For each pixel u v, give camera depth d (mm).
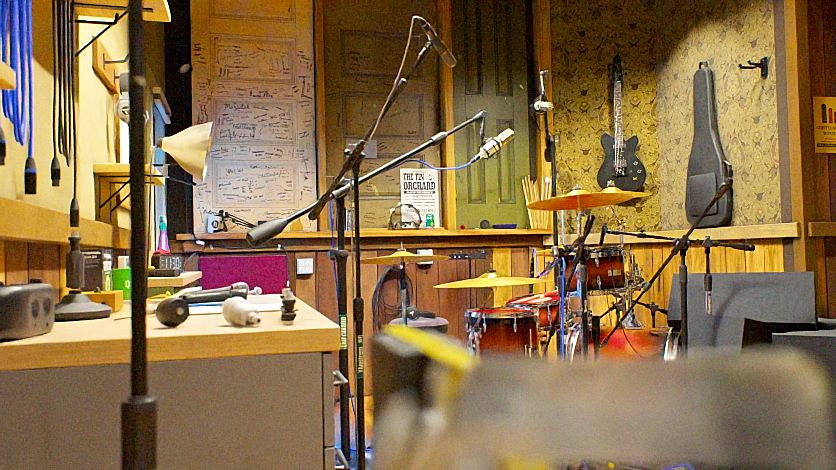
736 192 4088
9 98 1154
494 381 175
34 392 1012
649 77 4864
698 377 167
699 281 3351
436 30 5020
